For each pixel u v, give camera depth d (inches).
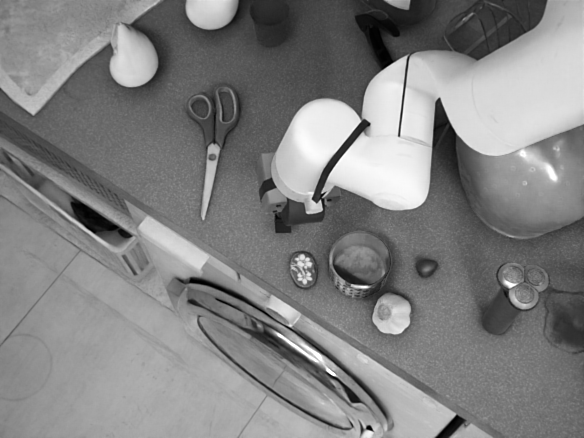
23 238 82.42
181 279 59.57
